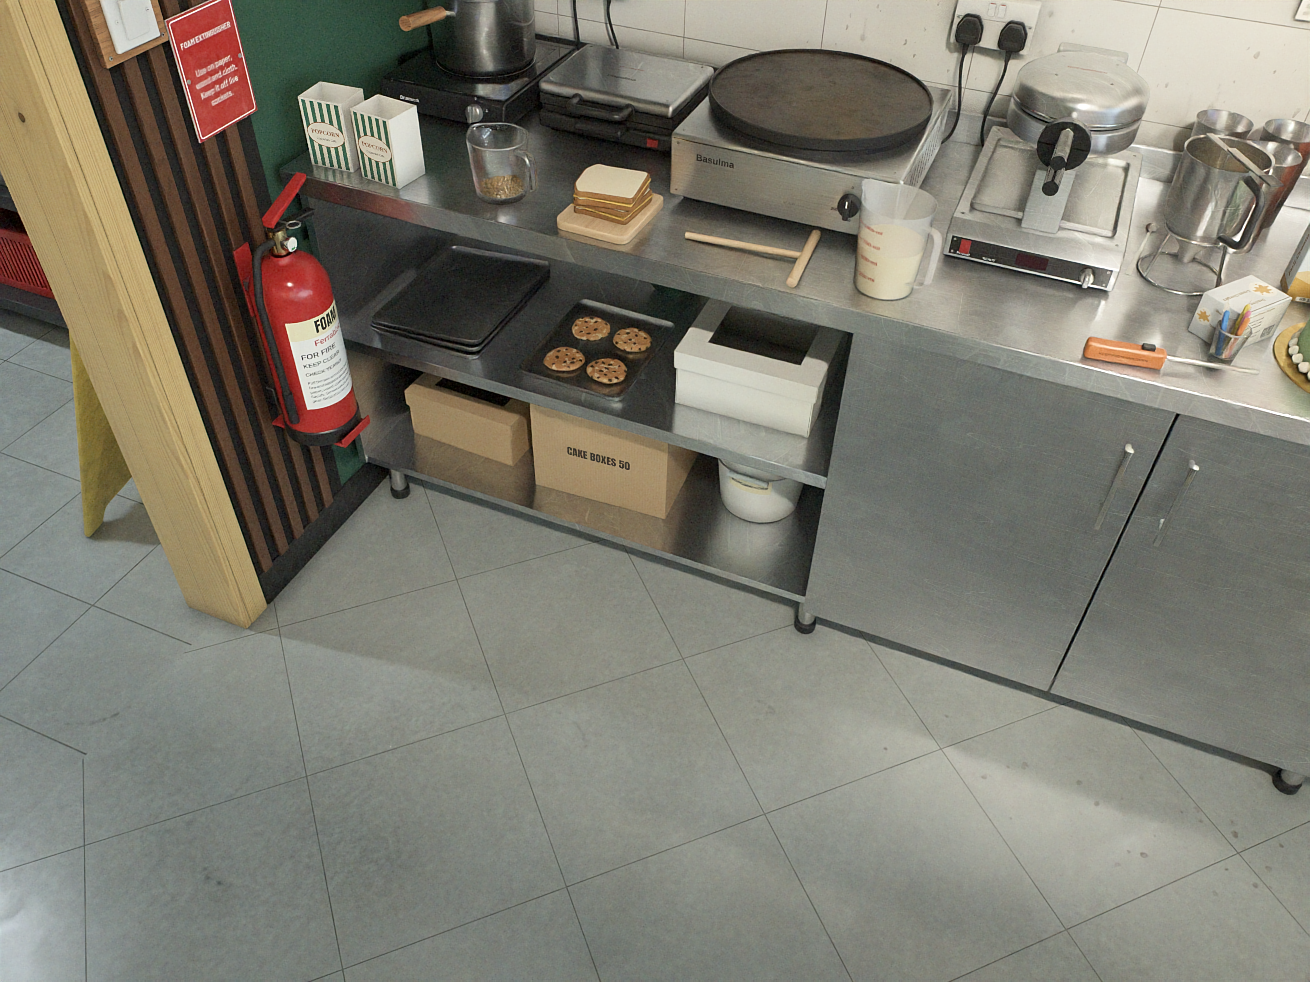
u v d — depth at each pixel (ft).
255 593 7.556
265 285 6.179
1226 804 6.761
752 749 6.968
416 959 5.911
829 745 7.006
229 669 7.329
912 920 6.149
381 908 6.119
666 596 7.924
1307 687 5.969
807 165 5.769
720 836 6.506
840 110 6.010
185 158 5.770
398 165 6.231
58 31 4.887
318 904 6.126
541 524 8.446
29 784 6.642
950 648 6.902
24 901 6.094
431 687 7.263
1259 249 6.061
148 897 6.130
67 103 5.037
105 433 7.833
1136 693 6.509
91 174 5.275
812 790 6.756
